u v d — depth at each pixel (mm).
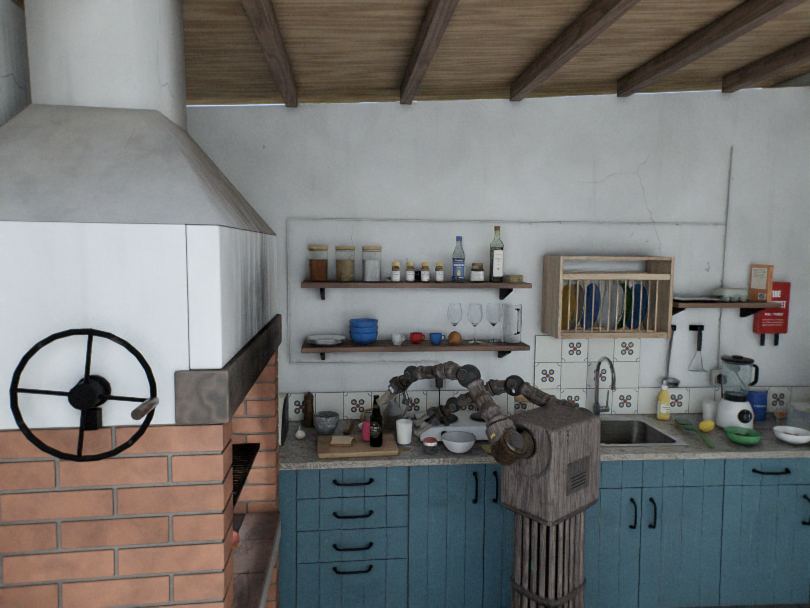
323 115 2997
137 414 1151
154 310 1276
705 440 2817
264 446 2326
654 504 2719
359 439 2759
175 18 1802
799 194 3312
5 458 1272
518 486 2182
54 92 1580
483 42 2420
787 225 3322
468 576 2691
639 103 3168
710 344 3340
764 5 2074
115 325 1270
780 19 2388
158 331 1281
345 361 3126
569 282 2970
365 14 2068
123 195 1321
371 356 3138
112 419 1288
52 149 1430
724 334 3343
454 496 2649
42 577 1303
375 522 2620
